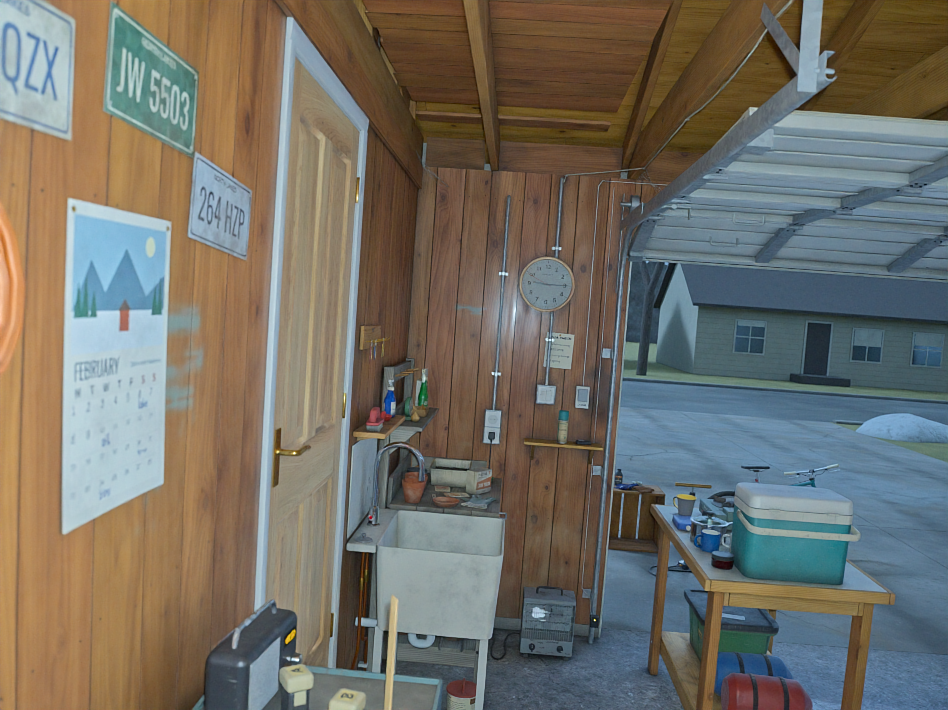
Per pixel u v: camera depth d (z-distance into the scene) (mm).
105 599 1146
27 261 905
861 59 3419
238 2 1491
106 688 1164
